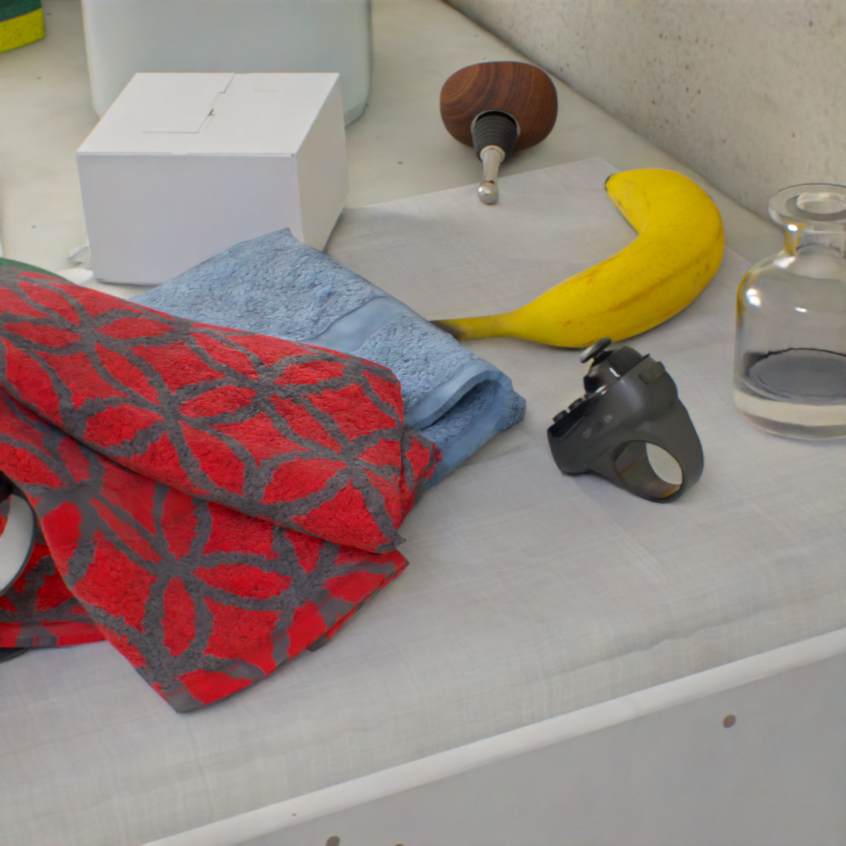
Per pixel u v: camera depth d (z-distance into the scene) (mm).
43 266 1033
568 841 498
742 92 1088
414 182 1107
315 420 785
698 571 791
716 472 850
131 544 731
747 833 522
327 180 1029
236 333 827
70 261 1037
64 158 1148
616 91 1212
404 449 801
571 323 923
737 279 998
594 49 1225
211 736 718
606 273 933
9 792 694
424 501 838
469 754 481
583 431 826
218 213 983
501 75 1105
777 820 524
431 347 863
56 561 717
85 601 715
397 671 744
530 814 490
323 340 885
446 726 747
